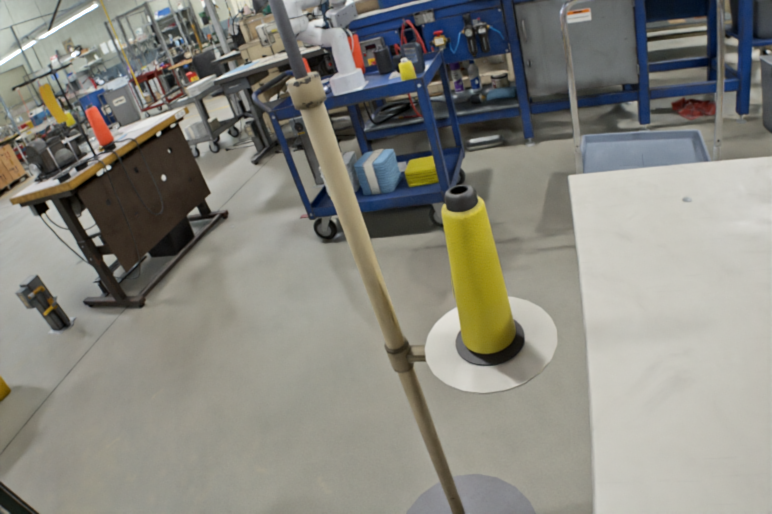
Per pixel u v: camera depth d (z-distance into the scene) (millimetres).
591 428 337
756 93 2592
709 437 297
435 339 659
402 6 2430
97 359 2061
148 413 1663
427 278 1925
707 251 454
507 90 2741
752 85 2709
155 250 2804
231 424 1523
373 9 2584
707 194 535
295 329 1873
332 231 2375
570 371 1350
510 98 2729
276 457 1366
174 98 8507
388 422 1379
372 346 1676
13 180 7453
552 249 1861
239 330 1965
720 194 527
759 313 369
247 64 3618
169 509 1279
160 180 2543
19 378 2101
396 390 1476
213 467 1384
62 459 1550
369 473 1246
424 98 1836
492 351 592
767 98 2095
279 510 1208
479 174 2588
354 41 2146
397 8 2442
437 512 1075
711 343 362
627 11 2152
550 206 2128
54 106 2015
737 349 348
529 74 2470
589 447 1131
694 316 391
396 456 1272
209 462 1404
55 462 1544
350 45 2148
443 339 654
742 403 309
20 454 1620
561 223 1993
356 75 2051
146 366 1917
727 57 3265
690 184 563
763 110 2178
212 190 3623
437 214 2171
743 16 2011
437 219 2193
